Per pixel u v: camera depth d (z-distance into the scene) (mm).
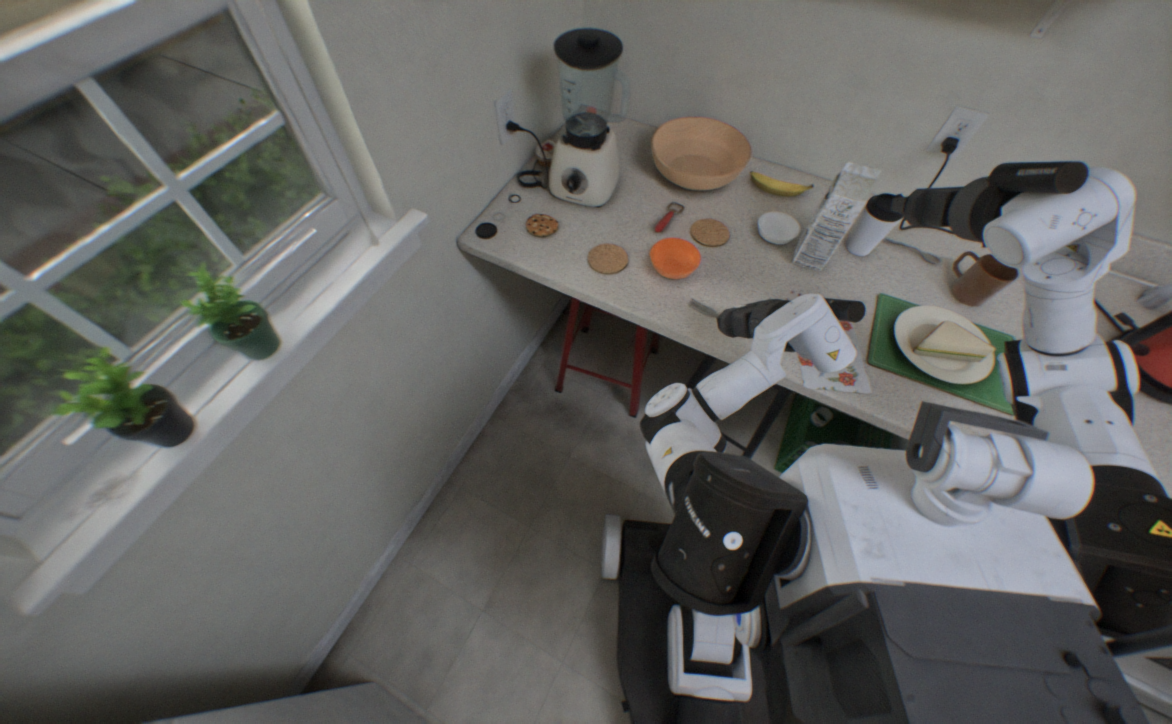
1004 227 548
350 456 1199
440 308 1289
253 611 1107
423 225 1009
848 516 481
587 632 1543
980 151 1111
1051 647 406
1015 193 584
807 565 496
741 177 1334
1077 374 633
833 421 1921
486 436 1900
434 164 1028
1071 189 511
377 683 1473
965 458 407
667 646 1377
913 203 716
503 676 1482
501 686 1468
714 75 1271
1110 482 523
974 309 1088
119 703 868
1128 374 604
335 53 723
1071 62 925
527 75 1201
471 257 1323
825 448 555
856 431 1898
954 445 412
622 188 1310
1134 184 1018
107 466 718
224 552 947
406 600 1594
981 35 959
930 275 1142
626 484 1797
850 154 1256
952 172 1172
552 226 1213
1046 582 441
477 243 1201
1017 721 374
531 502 1763
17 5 509
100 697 825
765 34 1142
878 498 495
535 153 1403
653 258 1140
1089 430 580
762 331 749
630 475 1815
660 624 1406
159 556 815
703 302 1100
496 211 1262
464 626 1554
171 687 970
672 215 1233
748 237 1210
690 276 1141
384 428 1287
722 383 766
